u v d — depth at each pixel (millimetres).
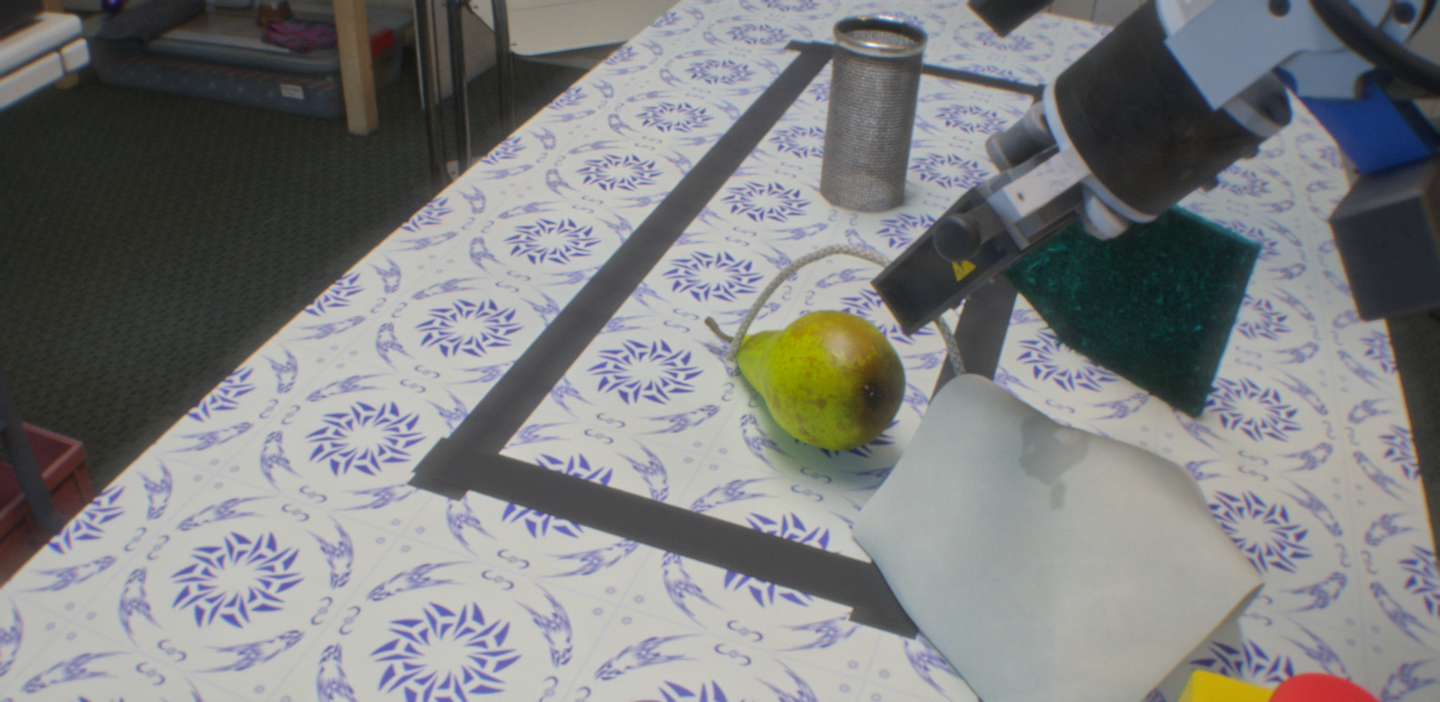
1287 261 623
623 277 586
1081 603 357
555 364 527
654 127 730
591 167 684
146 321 1847
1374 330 569
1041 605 364
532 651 397
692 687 386
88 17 3121
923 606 400
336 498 455
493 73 2677
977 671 380
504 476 467
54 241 2065
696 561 432
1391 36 260
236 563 426
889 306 426
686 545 438
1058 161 329
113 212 2150
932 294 418
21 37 825
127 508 448
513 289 576
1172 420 503
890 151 623
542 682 386
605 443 484
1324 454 486
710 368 526
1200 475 473
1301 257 628
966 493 392
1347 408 514
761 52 842
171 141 2402
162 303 1890
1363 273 261
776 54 840
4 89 813
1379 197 254
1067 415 504
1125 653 349
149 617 404
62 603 407
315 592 416
